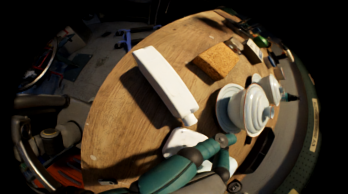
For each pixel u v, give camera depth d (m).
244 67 0.142
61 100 0.215
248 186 0.236
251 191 0.201
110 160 0.143
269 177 0.168
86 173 0.140
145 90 0.125
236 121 0.116
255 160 0.259
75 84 0.687
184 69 0.125
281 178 0.105
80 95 0.755
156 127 0.143
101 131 0.127
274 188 0.105
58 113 0.258
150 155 0.154
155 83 0.091
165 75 0.082
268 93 0.110
